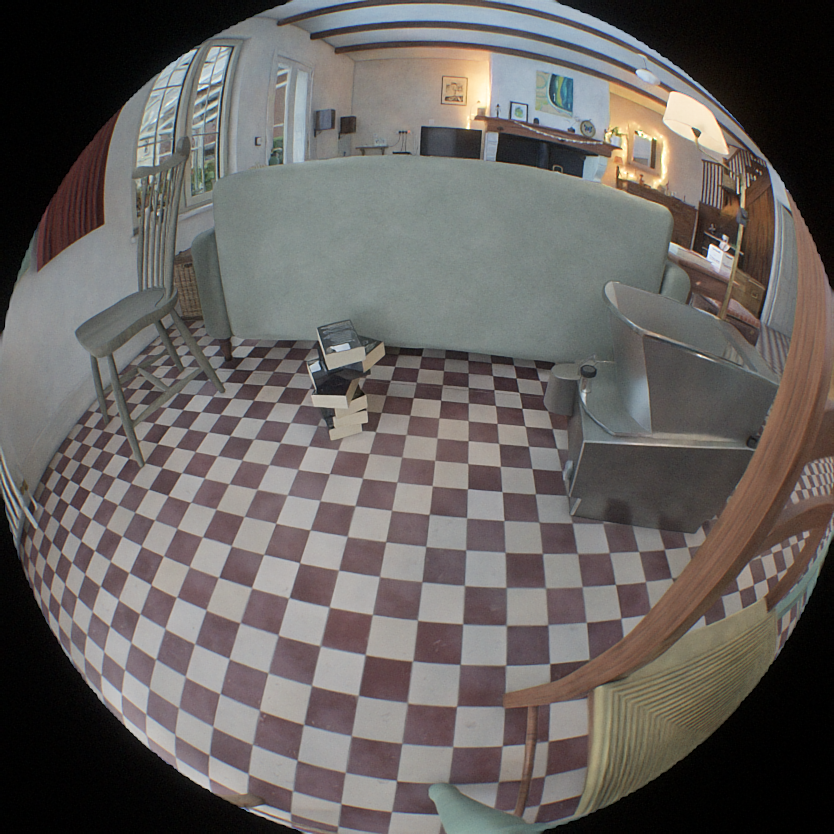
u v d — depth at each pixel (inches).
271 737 18.45
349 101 156.09
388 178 38.81
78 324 42.46
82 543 27.89
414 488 40.86
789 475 4.42
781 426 4.75
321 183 39.41
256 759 16.05
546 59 103.96
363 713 21.79
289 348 63.95
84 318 43.95
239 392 53.26
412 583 31.88
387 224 42.53
